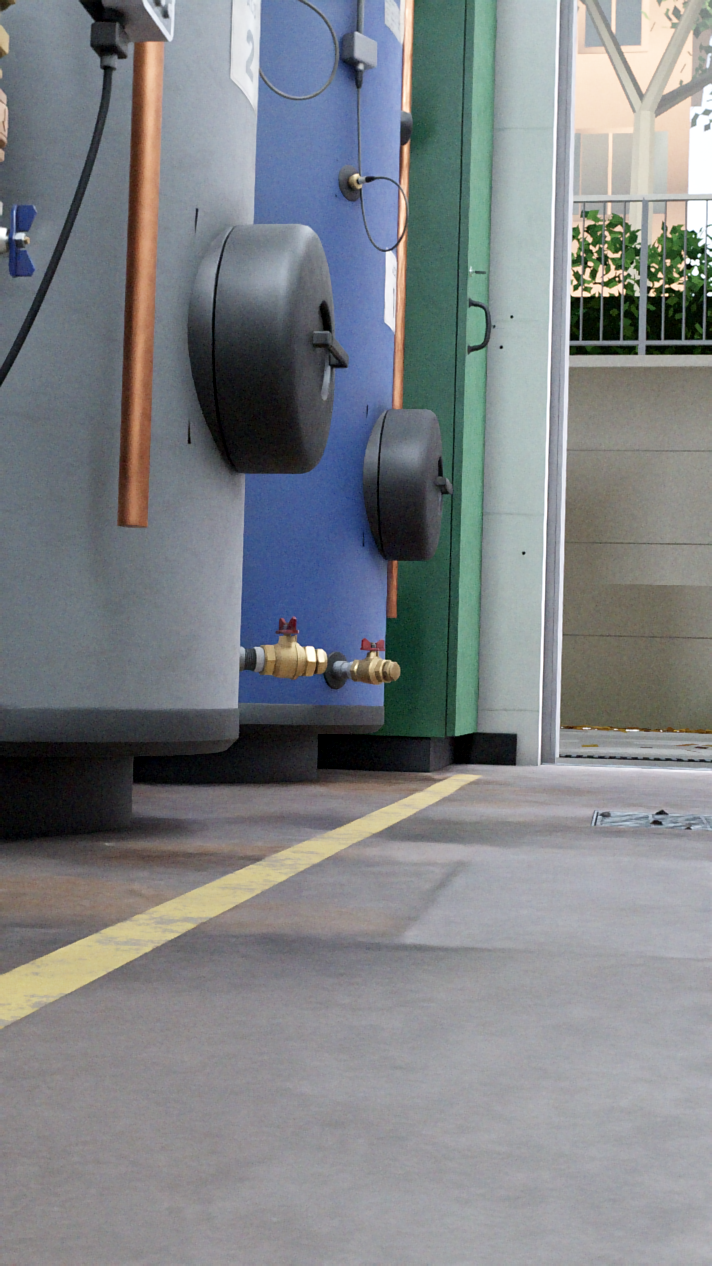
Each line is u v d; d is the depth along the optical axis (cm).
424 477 281.7
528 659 382.4
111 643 160.7
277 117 270.1
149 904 118.8
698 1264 46.0
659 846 180.5
